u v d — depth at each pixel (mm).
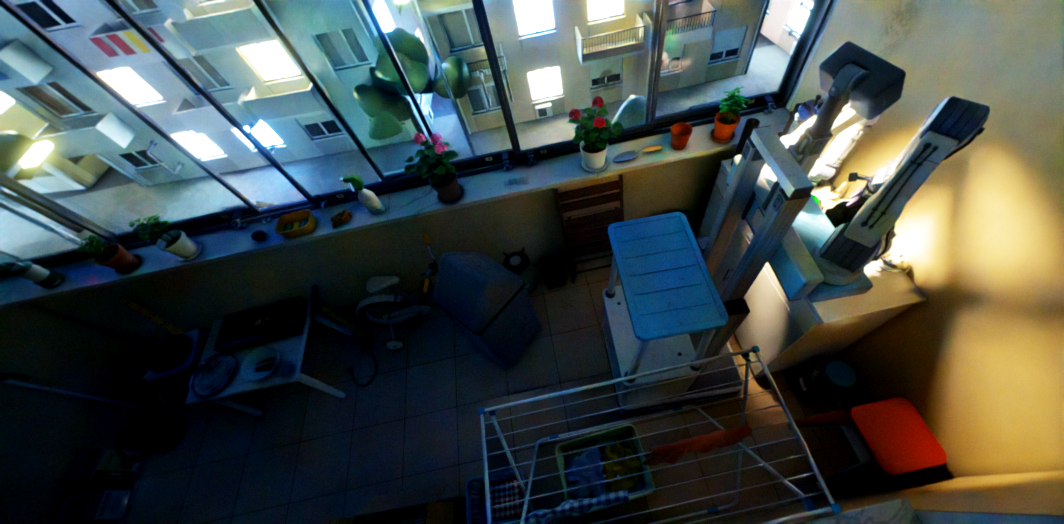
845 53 768
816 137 858
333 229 1890
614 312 1821
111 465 2156
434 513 1551
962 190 1260
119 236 1944
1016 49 1048
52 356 2161
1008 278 1186
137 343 2506
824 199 1676
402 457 2158
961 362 1390
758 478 1920
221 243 1922
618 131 1694
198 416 2424
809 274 984
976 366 1341
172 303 2345
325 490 2109
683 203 2497
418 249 2367
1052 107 1002
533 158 2001
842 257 969
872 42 1457
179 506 2146
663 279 1294
